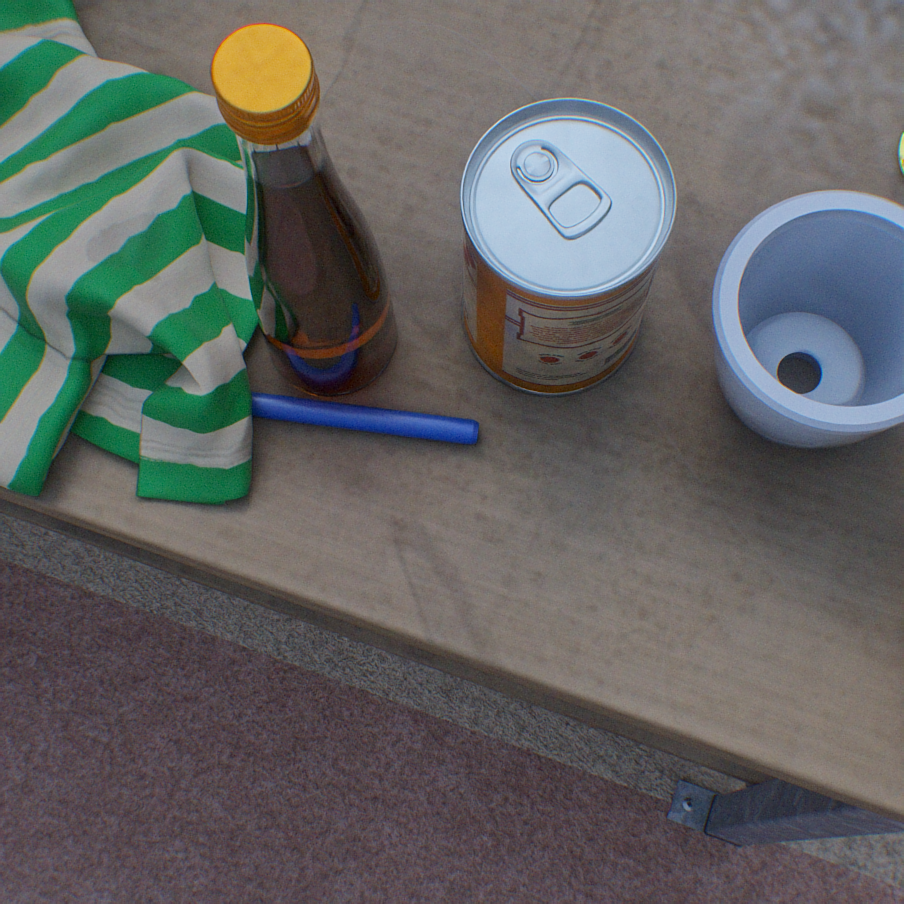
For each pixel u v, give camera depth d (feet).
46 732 4.624
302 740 4.601
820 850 4.484
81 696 4.651
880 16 2.099
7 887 4.504
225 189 1.986
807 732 1.838
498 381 1.968
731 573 1.893
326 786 4.563
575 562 1.901
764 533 1.906
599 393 1.960
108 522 1.928
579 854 4.494
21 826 4.550
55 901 4.490
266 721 4.619
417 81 2.088
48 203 2.007
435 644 1.879
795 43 2.091
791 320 1.960
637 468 1.932
